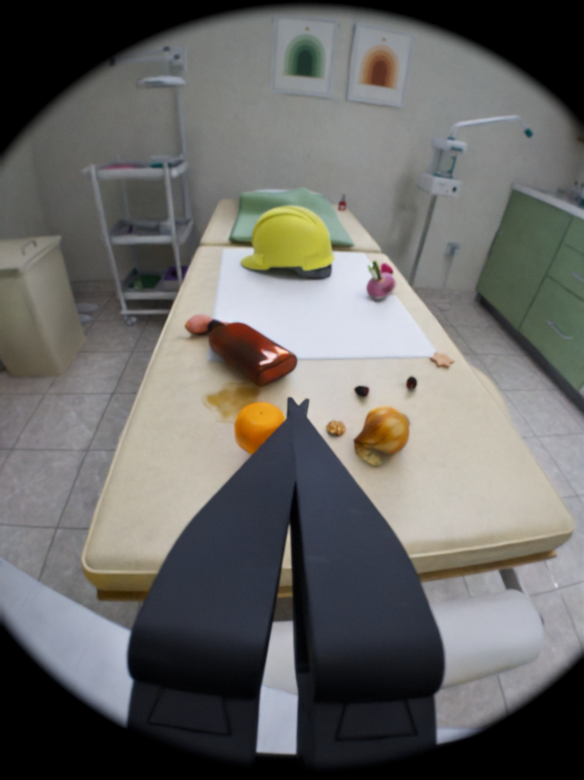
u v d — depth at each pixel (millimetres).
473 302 2594
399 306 878
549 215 1765
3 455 1192
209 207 1986
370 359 687
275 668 346
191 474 451
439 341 766
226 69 1517
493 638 378
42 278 1349
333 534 61
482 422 574
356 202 2056
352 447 509
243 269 976
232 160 1827
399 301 901
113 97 1517
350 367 661
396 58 1530
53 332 1468
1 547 931
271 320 769
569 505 1240
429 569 416
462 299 2596
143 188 1863
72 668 256
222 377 606
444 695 765
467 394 628
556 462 1409
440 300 2557
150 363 629
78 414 1394
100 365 1651
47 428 1319
